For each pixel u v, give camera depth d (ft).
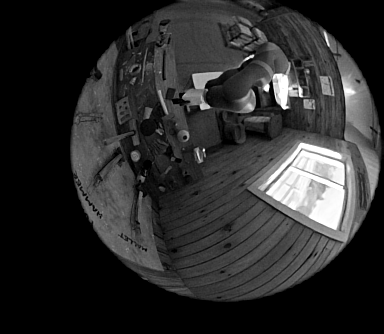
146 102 1.795
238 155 4.682
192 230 1.622
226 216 1.946
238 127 5.802
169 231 1.520
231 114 6.128
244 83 0.916
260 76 0.977
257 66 0.974
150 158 2.207
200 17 2.237
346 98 6.056
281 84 4.983
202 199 2.561
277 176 3.087
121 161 1.241
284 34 2.620
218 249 1.167
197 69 4.596
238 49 5.414
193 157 2.635
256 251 1.003
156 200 2.378
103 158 0.637
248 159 4.175
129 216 0.736
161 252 0.777
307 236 0.835
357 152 1.634
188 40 3.326
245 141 6.217
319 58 2.088
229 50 5.132
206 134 6.152
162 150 2.343
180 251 1.046
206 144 6.319
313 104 4.543
